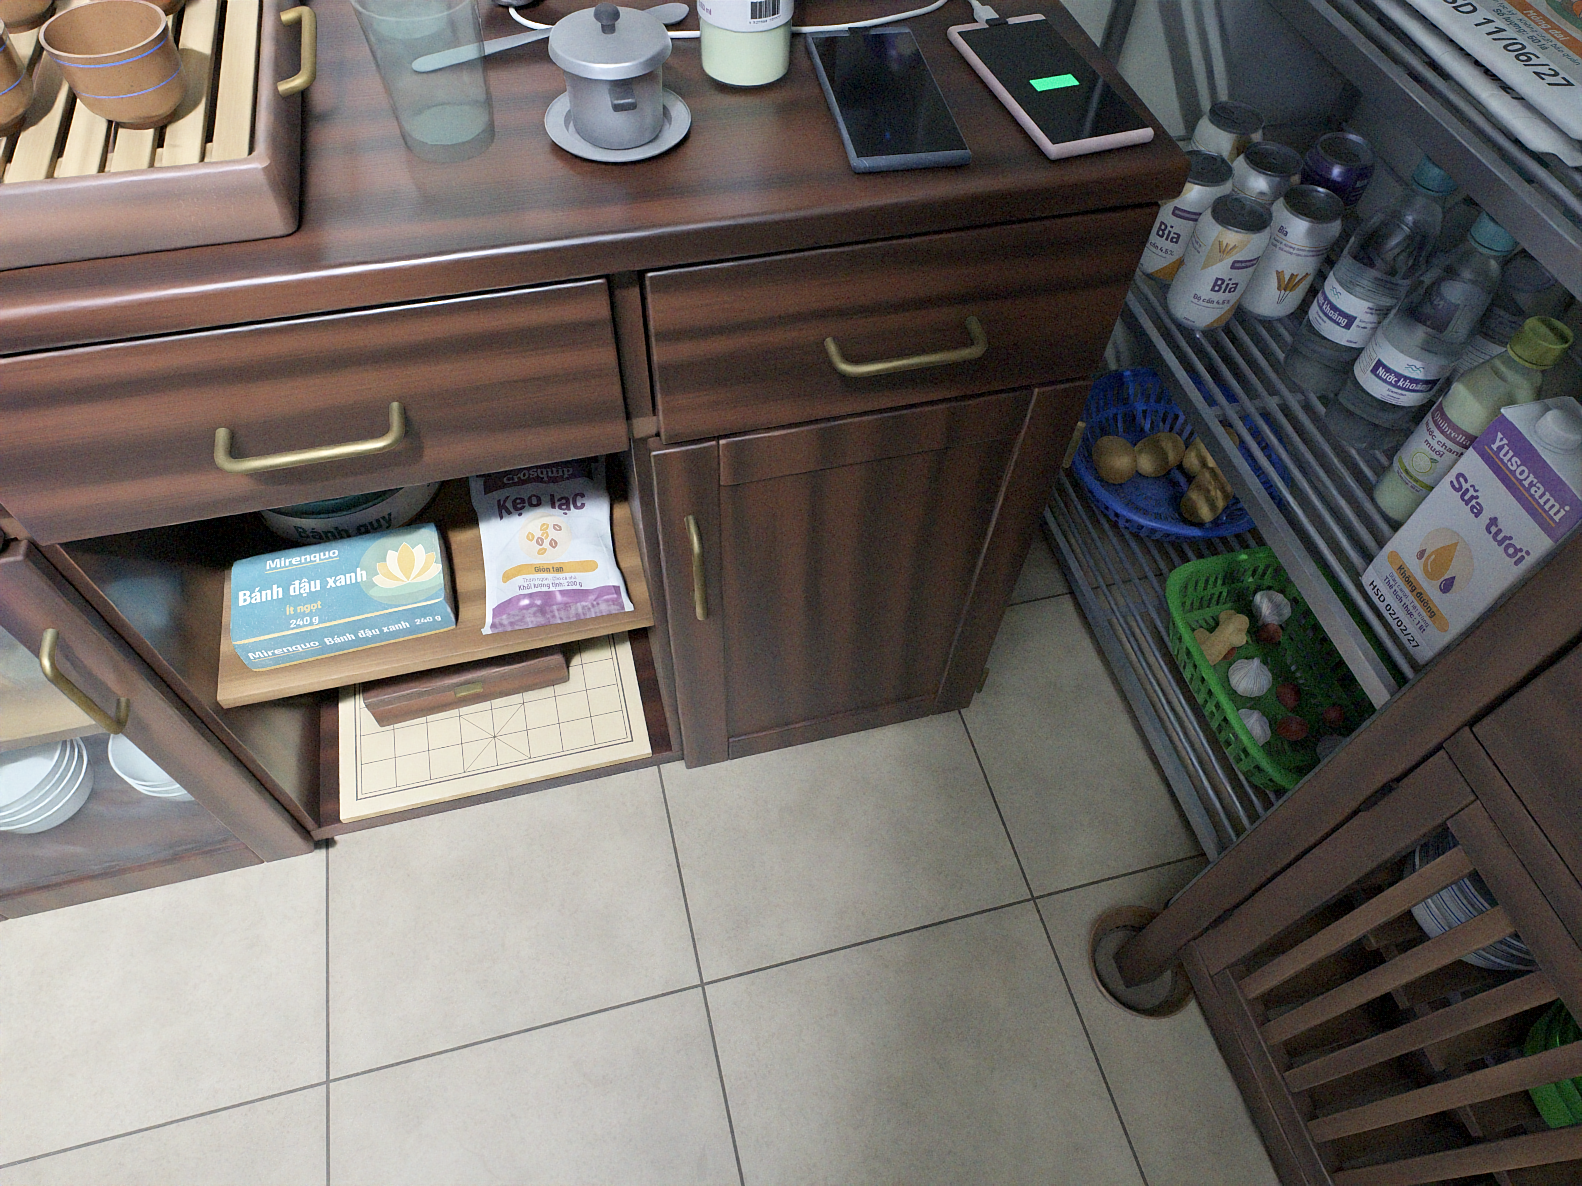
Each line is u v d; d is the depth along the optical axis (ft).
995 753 4.288
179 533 2.918
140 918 3.766
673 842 4.012
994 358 2.453
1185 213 3.222
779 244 2.005
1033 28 2.335
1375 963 3.181
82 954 3.686
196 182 1.726
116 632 2.533
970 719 4.376
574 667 4.015
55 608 2.326
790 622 3.235
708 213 1.943
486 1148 3.385
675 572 2.829
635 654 4.107
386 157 2.006
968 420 2.618
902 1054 3.601
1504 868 1.959
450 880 3.892
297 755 3.553
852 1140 3.441
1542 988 1.941
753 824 4.067
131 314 1.774
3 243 1.726
